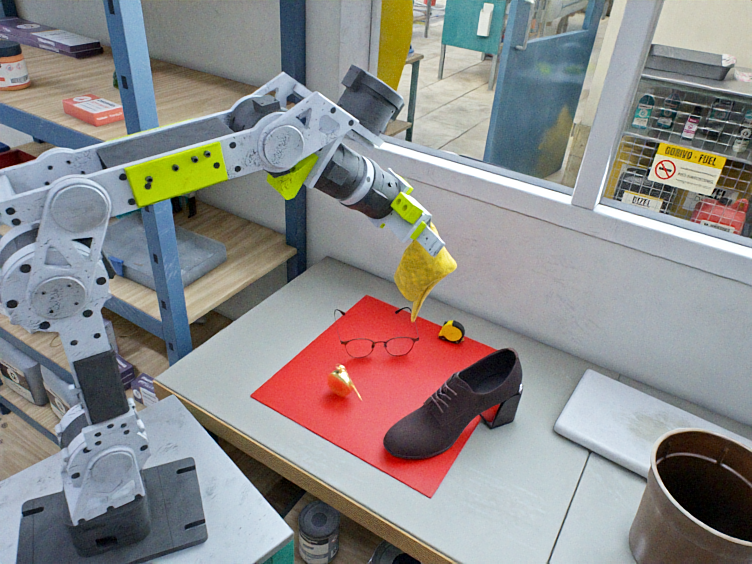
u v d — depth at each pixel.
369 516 0.793
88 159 0.511
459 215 1.095
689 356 0.976
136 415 0.659
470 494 0.821
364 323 1.125
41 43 1.326
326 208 1.271
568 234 0.994
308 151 0.561
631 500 0.830
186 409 0.880
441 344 1.088
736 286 0.885
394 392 0.975
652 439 0.900
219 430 0.917
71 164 0.505
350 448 0.871
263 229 1.389
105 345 0.549
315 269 1.277
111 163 0.487
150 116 0.857
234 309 1.636
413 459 0.862
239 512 0.742
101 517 0.644
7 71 1.065
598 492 0.838
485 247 1.096
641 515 0.732
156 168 0.486
